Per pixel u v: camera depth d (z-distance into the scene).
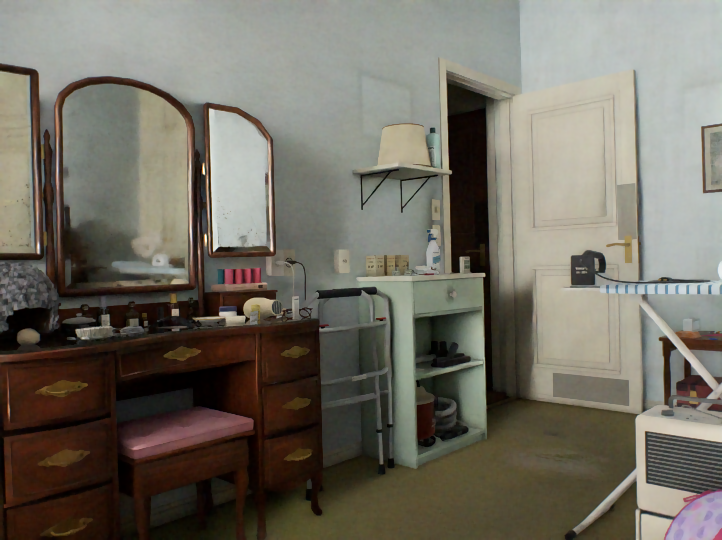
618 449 3.161
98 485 1.784
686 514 1.362
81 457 1.701
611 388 3.941
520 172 4.330
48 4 2.110
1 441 1.642
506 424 3.714
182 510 2.441
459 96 4.829
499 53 4.255
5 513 1.637
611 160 3.905
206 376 2.413
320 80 3.030
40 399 1.659
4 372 1.616
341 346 3.110
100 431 1.776
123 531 2.265
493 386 4.678
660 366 3.882
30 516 1.643
